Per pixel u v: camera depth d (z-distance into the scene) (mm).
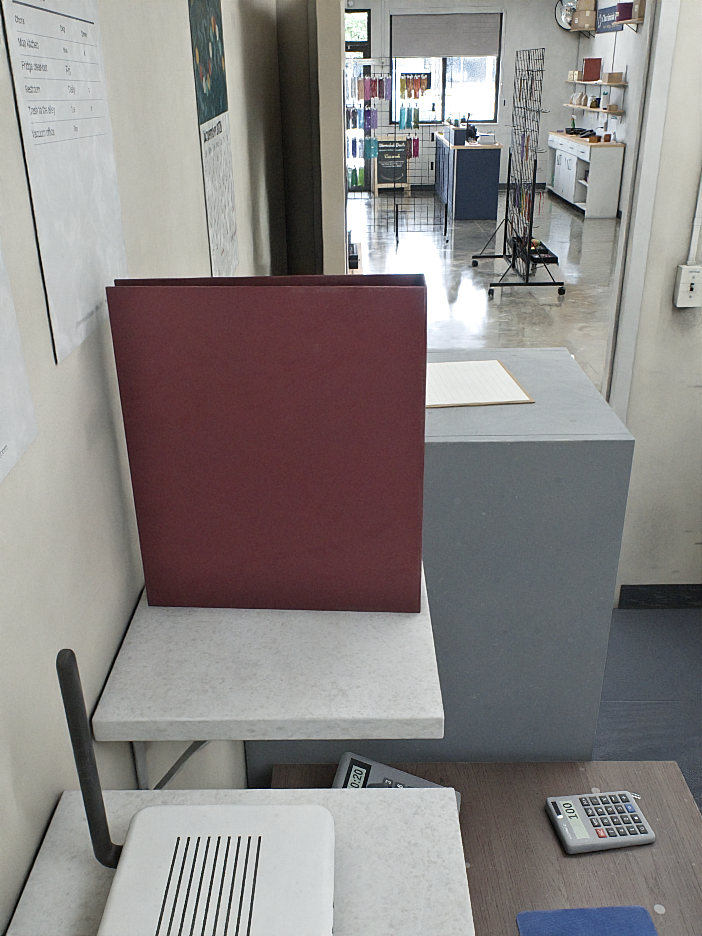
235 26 1550
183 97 1067
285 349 685
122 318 683
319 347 682
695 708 2709
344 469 726
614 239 9932
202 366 696
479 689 1488
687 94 2473
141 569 833
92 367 686
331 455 721
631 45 10681
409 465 720
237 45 1574
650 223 2614
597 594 1405
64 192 618
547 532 1357
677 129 2513
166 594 792
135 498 751
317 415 707
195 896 477
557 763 1504
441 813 572
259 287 665
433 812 573
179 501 750
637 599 3194
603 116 11907
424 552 1374
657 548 3105
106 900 516
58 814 577
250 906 471
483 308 7209
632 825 1358
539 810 1409
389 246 9769
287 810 531
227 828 520
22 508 539
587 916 1228
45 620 577
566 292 7666
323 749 1547
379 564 763
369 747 1544
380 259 9116
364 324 672
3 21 519
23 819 535
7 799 511
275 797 587
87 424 671
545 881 1287
